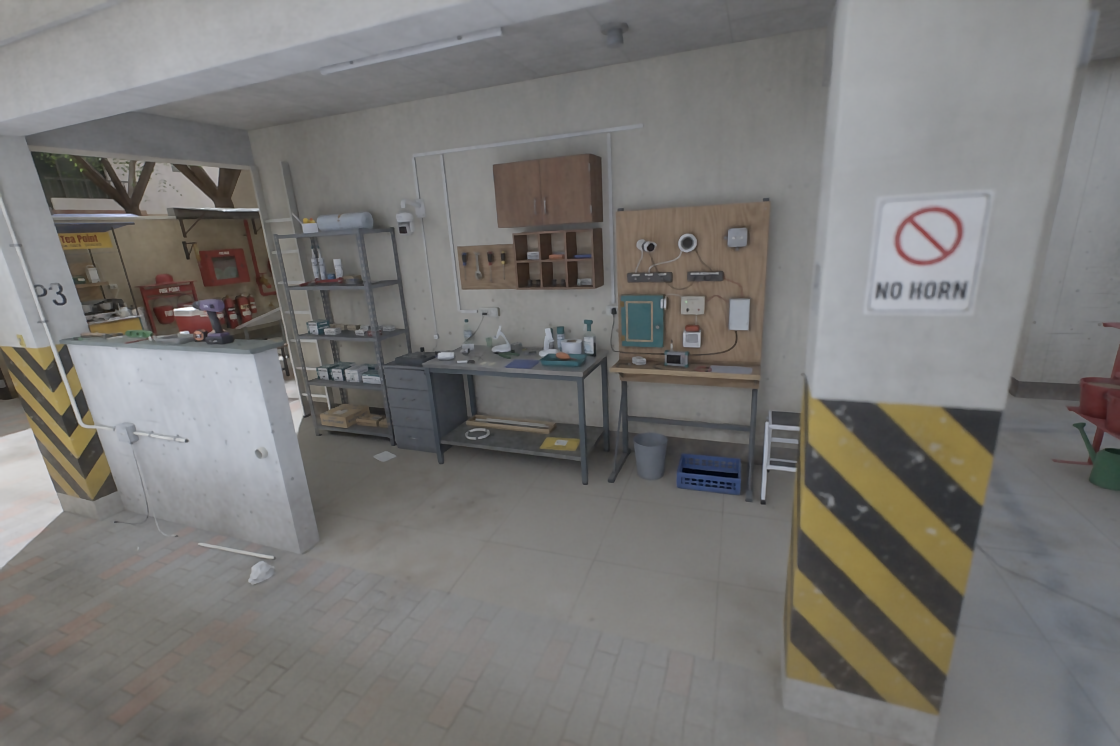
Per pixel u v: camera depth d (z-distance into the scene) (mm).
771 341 3271
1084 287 4096
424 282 4138
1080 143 3863
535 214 3316
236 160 4287
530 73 3232
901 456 1404
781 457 3465
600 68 3179
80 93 2237
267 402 2581
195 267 8419
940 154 1184
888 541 1483
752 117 2951
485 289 3945
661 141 3170
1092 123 3808
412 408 3973
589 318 3692
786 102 2869
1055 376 4334
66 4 2072
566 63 3076
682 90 3045
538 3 1546
